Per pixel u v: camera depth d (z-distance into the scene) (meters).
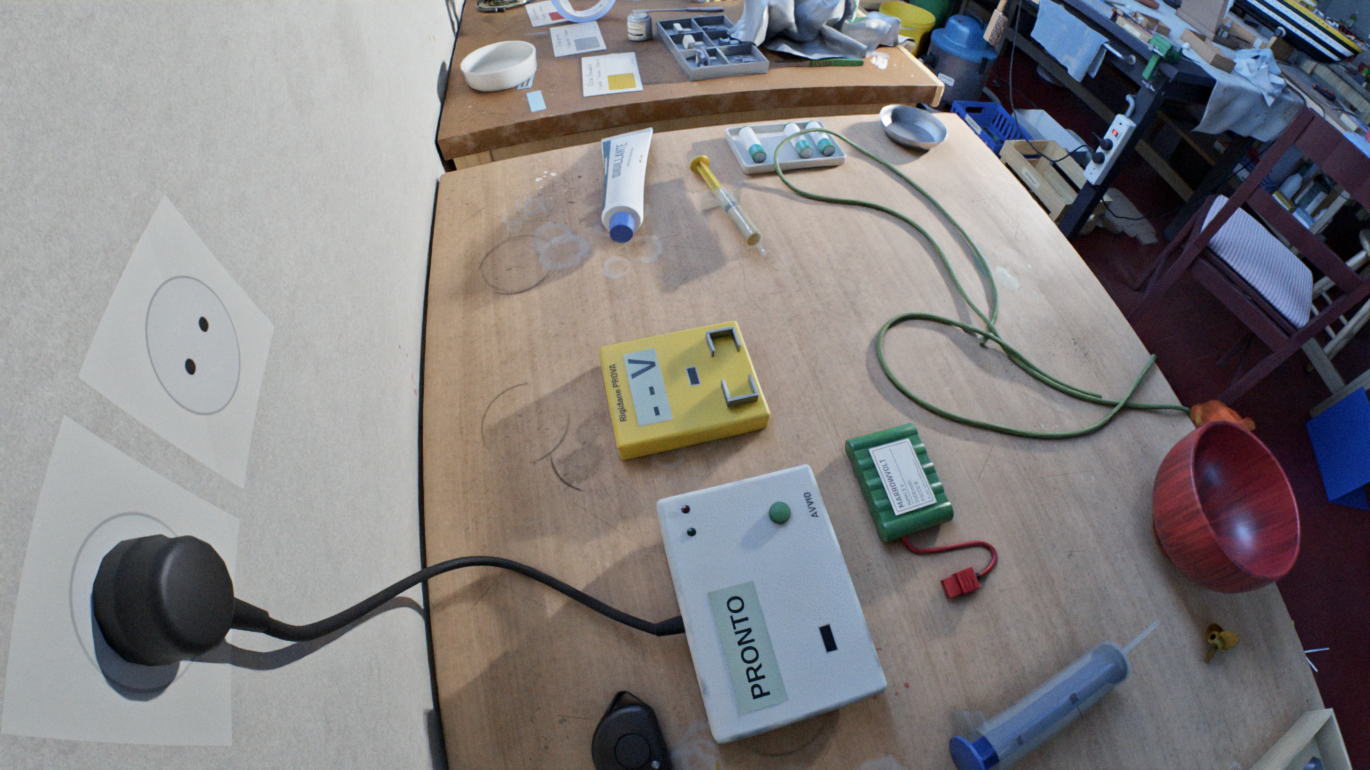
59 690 0.066
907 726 0.262
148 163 0.121
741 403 0.344
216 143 0.159
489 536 0.315
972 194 0.504
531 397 0.367
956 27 1.815
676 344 0.368
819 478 0.341
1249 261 0.977
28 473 0.072
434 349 0.387
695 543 0.274
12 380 0.071
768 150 0.520
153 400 0.121
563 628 0.289
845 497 0.335
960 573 0.301
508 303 0.411
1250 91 1.000
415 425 0.350
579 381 0.375
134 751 0.080
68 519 0.082
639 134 0.514
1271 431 1.277
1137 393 0.382
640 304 0.412
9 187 0.069
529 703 0.266
